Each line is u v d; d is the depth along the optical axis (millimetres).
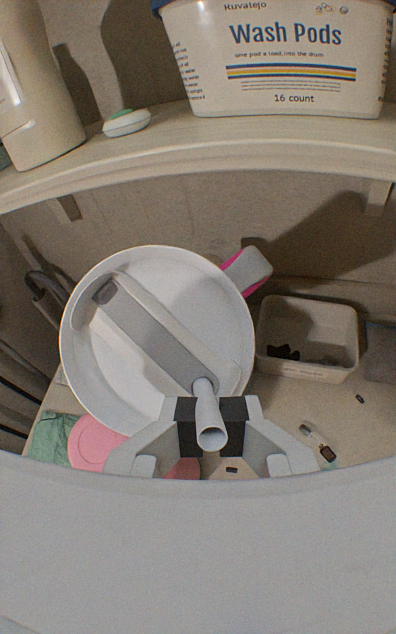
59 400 572
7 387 673
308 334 559
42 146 172
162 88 299
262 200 433
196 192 450
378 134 107
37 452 472
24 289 732
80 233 593
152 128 172
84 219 554
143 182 452
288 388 497
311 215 429
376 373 440
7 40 91
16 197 166
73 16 193
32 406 772
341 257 482
